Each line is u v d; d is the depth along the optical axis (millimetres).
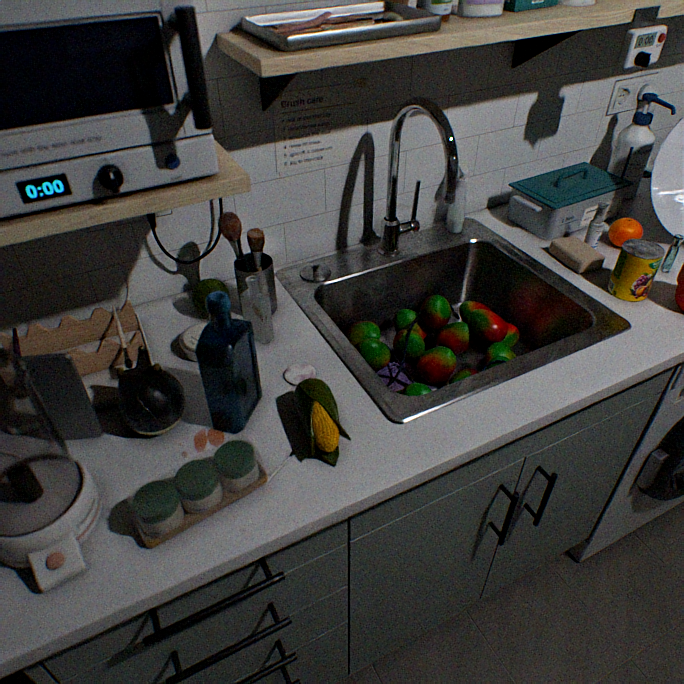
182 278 1148
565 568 1631
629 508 1533
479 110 1251
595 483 1309
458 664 1438
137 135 688
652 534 1711
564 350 1004
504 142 1340
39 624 650
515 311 1289
